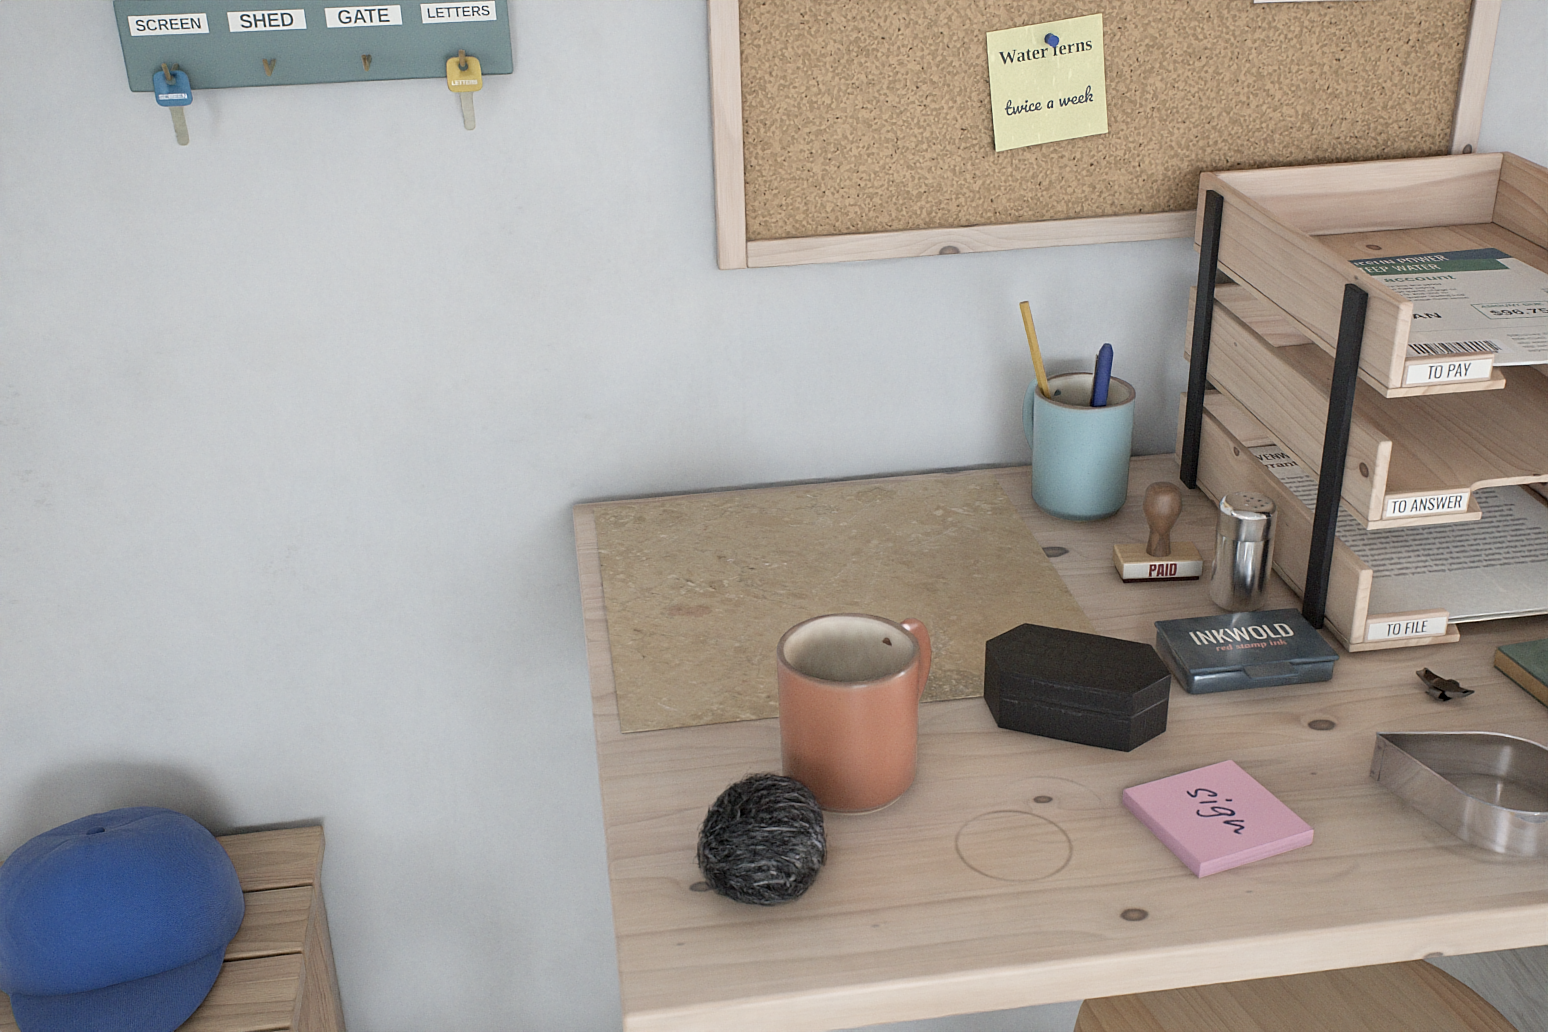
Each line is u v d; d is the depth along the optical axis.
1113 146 1.328
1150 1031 1.222
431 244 1.293
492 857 1.545
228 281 1.282
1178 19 1.293
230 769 1.465
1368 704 1.085
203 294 1.284
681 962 0.879
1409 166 1.332
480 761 1.499
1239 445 1.296
